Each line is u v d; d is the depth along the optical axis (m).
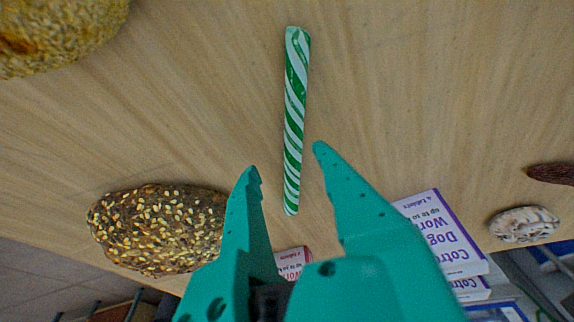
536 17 0.105
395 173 0.170
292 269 0.222
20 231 0.185
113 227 0.142
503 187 0.191
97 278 2.143
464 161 0.166
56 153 0.137
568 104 0.139
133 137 0.132
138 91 0.114
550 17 0.106
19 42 0.067
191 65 0.108
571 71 0.125
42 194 0.159
